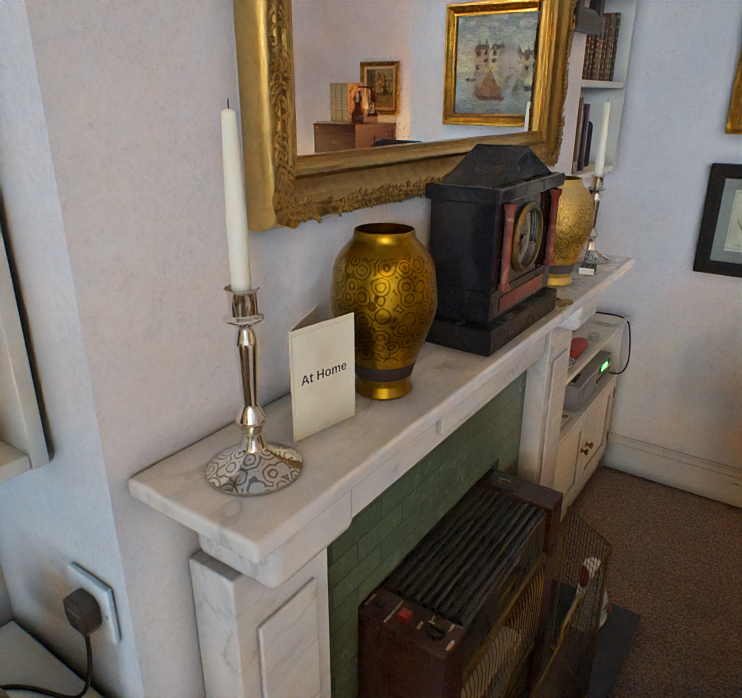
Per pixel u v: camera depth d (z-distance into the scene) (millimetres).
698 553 2351
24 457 733
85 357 658
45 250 641
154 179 681
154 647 826
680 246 2472
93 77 603
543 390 1731
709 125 2299
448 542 1440
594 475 2831
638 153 2460
